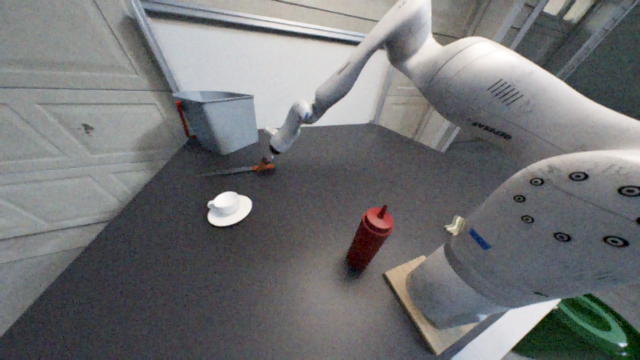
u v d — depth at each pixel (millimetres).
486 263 168
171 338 238
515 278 149
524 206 137
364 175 663
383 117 1493
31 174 891
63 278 295
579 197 109
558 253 122
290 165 700
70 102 773
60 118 797
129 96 829
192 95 783
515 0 987
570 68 2636
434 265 238
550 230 124
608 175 100
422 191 589
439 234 428
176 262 330
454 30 1197
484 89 180
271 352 232
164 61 730
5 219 989
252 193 527
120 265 319
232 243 373
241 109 726
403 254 373
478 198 572
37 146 830
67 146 869
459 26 1191
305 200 513
